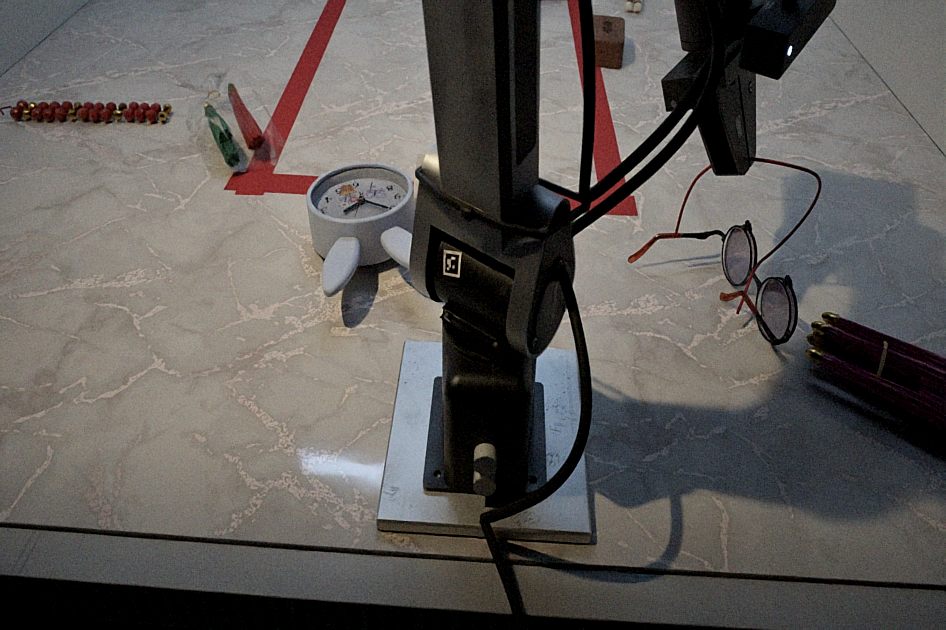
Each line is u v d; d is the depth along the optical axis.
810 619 0.417
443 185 0.375
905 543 0.450
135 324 0.581
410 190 0.641
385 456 0.492
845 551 0.445
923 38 0.847
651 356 0.565
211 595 0.428
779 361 0.563
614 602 0.423
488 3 0.287
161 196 0.714
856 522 0.460
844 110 0.874
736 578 0.435
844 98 0.897
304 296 0.609
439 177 0.389
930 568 0.438
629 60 0.965
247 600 0.434
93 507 0.459
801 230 0.691
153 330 0.577
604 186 0.374
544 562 0.439
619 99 0.881
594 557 0.440
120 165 0.755
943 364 0.521
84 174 0.742
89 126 0.815
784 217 0.706
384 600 0.422
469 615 0.423
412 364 0.540
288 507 0.462
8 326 0.577
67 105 0.825
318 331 0.579
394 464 0.475
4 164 0.754
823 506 0.469
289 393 0.531
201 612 0.440
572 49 0.987
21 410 0.515
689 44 0.503
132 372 0.543
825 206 0.721
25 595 0.448
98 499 0.463
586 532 0.441
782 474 0.486
